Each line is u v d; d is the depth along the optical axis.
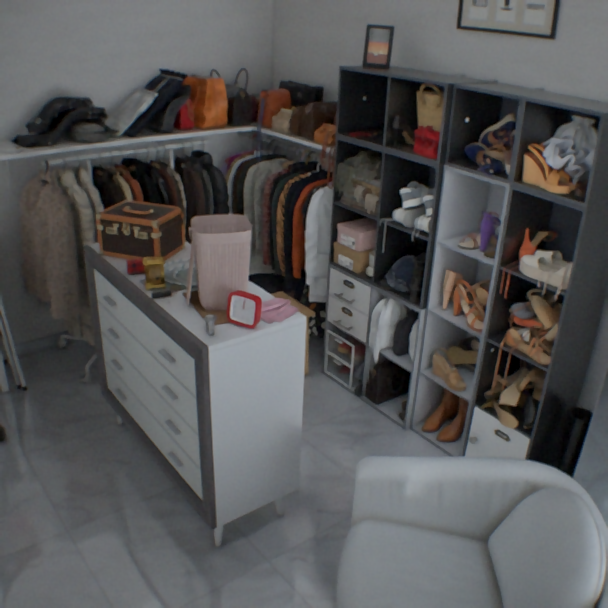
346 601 1.808
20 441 3.063
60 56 3.297
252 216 4.035
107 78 3.514
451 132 2.657
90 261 2.807
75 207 3.266
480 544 2.097
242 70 4.047
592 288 2.524
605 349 2.768
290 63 4.017
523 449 2.762
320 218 3.531
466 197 2.888
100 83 3.500
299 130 3.536
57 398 3.420
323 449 3.156
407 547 2.002
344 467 3.038
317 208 3.488
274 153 3.977
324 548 2.566
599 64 2.452
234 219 2.329
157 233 2.599
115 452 3.043
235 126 3.794
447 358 3.291
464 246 2.797
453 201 2.838
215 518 2.391
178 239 2.784
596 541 1.649
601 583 1.588
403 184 3.122
